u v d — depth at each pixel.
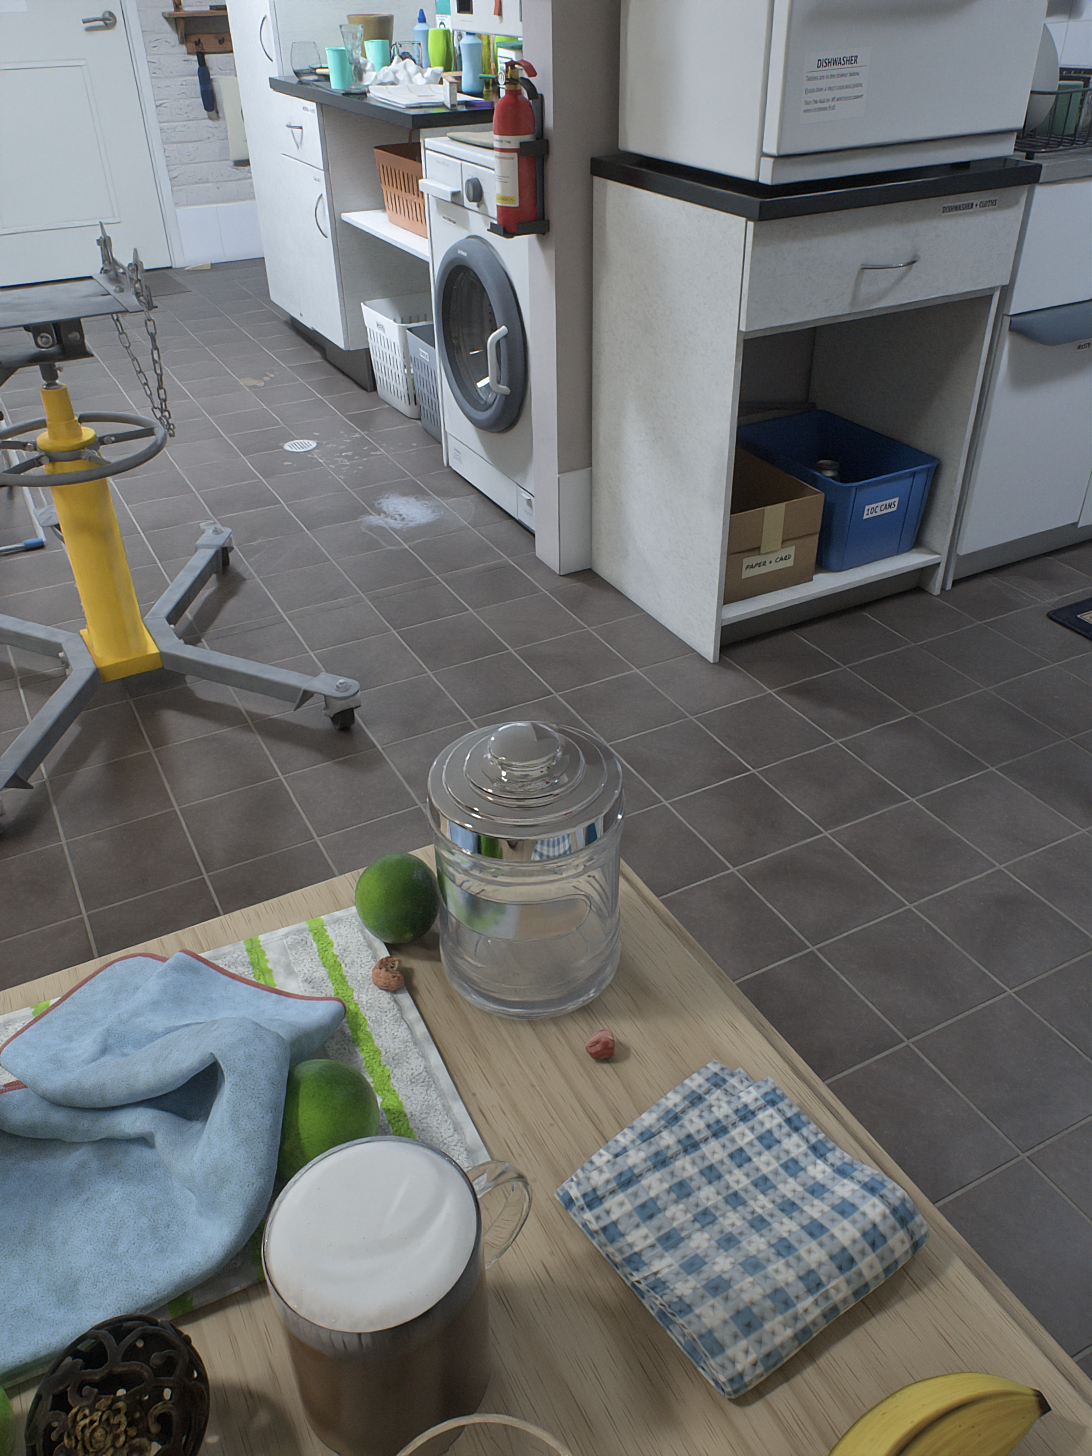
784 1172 0.526
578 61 2.167
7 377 1.950
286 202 4.013
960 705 2.243
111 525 2.144
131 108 5.078
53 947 1.738
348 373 4.044
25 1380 0.476
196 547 2.664
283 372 4.094
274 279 4.415
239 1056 0.509
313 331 4.393
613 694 2.298
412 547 2.880
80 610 2.631
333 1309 0.396
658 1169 0.527
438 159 2.772
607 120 2.249
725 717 2.223
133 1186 0.529
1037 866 1.851
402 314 3.785
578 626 2.530
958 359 2.370
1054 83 2.200
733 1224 0.505
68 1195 0.526
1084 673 2.332
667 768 2.088
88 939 1.751
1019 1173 1.393
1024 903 1.781
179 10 4.940
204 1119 0.547
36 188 5.059
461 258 2.711
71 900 1.824
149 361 4.229
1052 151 2.188
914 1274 0.507
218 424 3.654
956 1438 0.421
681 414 2.234
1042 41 2.175
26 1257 0.507
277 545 2.902
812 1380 0.470
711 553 2.276
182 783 2.076
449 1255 0.411
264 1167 0.495
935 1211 0.557
